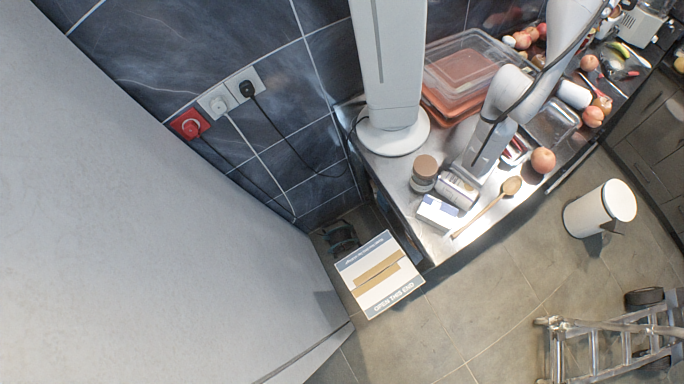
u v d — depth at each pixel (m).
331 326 0.899
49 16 0.200
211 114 0.571
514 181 0.605
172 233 0.364
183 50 0.413
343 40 0.597
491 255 1.292
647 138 0.947
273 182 0.963
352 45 0.624
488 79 0.711
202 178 0.579
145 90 0.426
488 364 1.023
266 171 0.887
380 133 0.715
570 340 0.943
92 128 0.261
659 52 0.698
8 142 0.122
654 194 1.000
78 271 0.165
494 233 1.344
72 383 0.099
